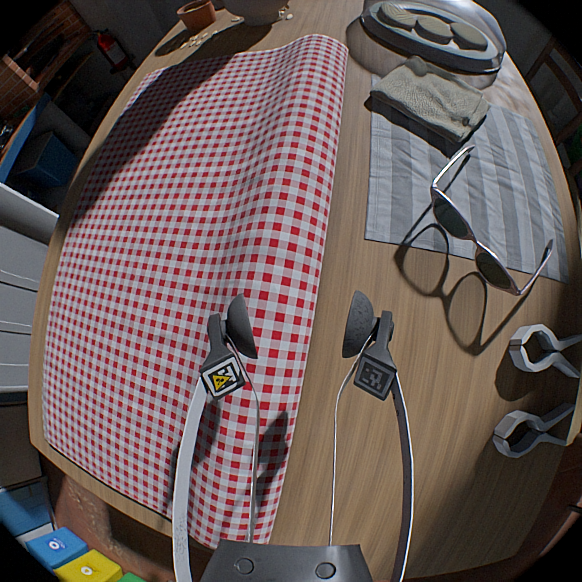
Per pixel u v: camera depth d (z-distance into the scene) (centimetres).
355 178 28.0
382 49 32.1
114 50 95.8
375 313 25.2
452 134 25.9
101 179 32.5
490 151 26.5
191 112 32.4
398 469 22.0
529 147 25.7
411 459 8.6
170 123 32.6
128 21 76.6
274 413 21.5
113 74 121.0
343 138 29.2
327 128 26.0
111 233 30.3
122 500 24.6
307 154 24.5
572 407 17.5
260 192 24.3
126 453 24.9
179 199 29.4
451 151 27.1
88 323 28.5
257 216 23.7
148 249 28.8
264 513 20.3
